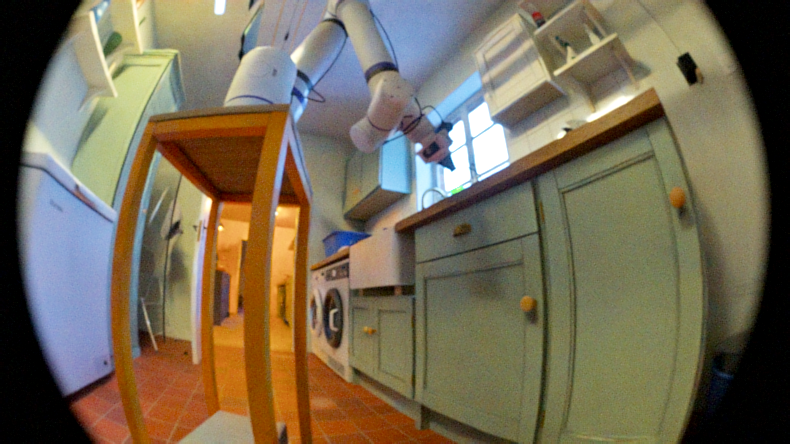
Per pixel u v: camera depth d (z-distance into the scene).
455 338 0.849
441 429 0.870
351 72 2.332
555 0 1.047
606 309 0.435
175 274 2.173
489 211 0.798
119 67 0.985
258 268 0.314
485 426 0.625
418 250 1.116
